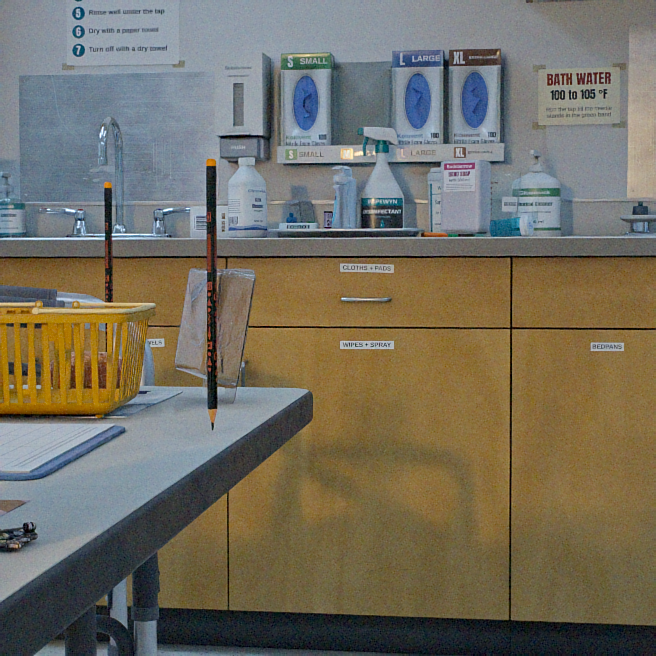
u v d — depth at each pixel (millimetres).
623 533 2924
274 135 3593
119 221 3541
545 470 2941
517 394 2942
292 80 3502
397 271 2967
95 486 759
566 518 2940
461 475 2968
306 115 3502
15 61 3685
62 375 1055
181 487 775
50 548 599
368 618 3089
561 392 2929
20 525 650
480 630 3053
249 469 975
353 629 3095
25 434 944
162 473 804
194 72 3615
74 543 609
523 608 2962
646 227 3341
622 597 2931
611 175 3474
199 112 3618
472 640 3057
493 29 3499
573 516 2937
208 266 990
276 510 3031
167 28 3619
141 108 3640
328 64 3487
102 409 1061
